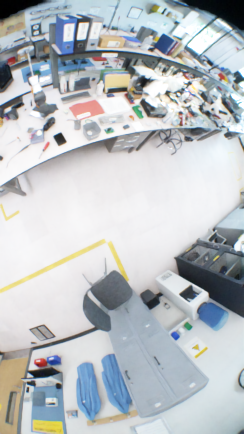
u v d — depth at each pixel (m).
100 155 1.821
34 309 1.821
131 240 2.081
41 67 0.680
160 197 2.123
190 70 0.603
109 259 2.031
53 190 1.728
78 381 1.040
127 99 1.020
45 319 1.881
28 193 1.641
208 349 0.936
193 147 2.210
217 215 2.543
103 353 1.507
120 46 0.364
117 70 0.759
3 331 1.681
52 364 1.410
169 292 1.858
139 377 0.734
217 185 2.472
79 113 0.944
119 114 1.036
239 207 2.658
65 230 1.832
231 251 1.524
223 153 2.487
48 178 1.688
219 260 1.653
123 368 0.877
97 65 0.854
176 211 2.229
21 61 0.818
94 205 1.890
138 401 0.498
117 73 0.764
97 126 0.933
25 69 0.620
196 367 0.604
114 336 1.324
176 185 2.179
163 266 2.287
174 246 2.297
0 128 0.766
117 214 1.983
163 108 1.047
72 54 0.350
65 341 1.921
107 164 1.862
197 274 1.750
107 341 1.718
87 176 1.817
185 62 0.503
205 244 2.073
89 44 0.288
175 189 2.181
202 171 2.315
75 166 1.758
